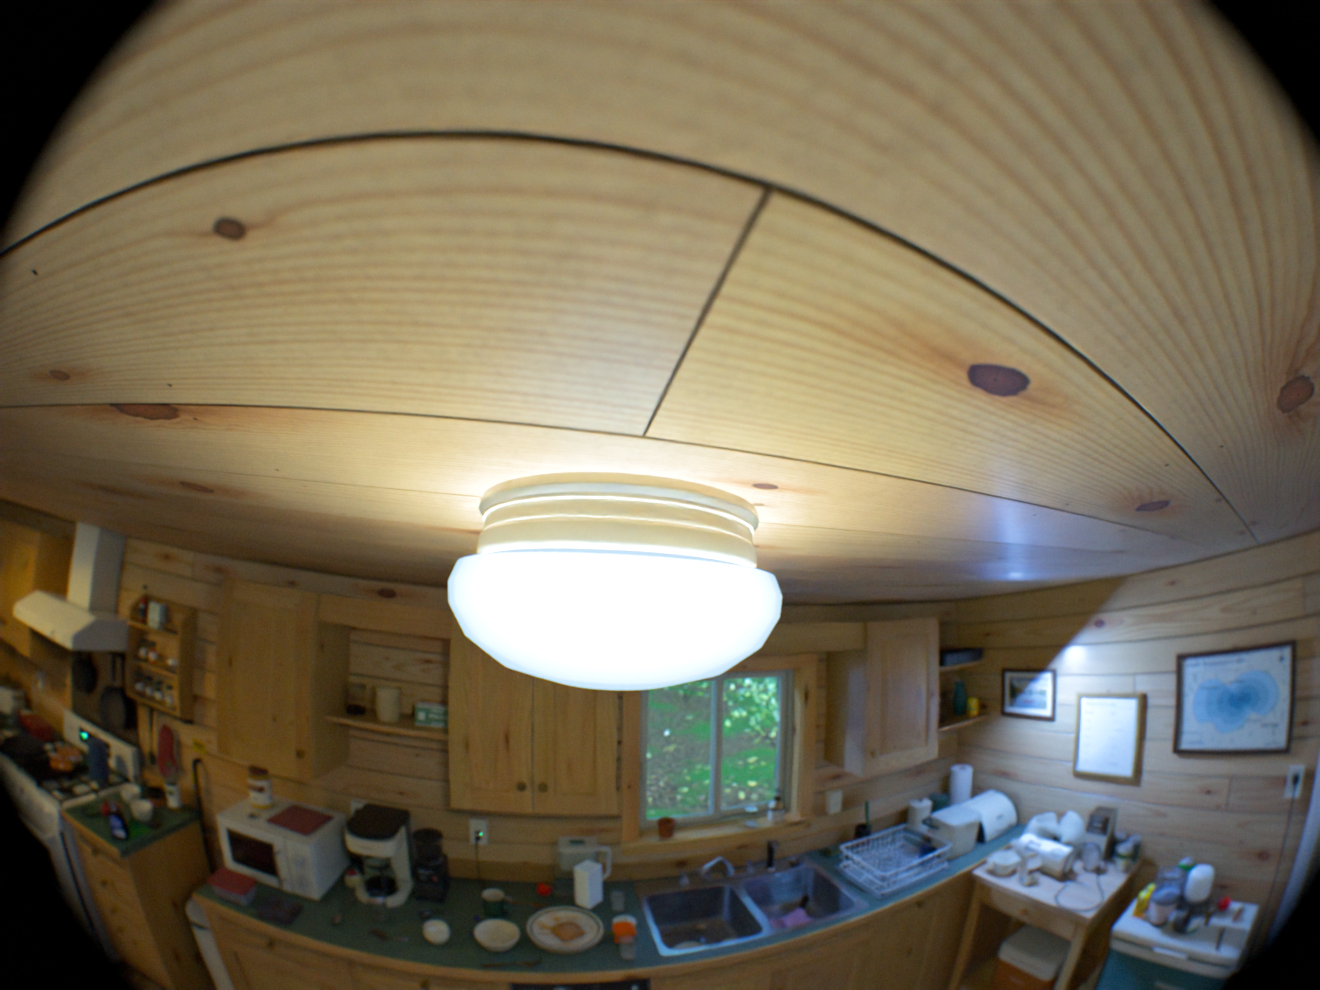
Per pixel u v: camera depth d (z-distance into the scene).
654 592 0.220
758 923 1.145
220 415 0.155
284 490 0.296
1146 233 0.057
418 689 1.478
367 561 0.839
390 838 1.057
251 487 0.287
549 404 0.172
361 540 0.545
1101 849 0.940
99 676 0.849
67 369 0.074
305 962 0.581
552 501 0.252
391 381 0.147
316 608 1.186
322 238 0.076
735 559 0.284
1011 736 1.729
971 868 1.251
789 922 1.261
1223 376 0.093
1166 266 0.063
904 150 0.061
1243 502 0.255
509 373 0.148
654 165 0.071
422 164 0.064
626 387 0.160
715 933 1.263
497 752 1.240
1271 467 0.158
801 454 0.220
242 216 0.060
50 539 0.711
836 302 0.110
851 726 1.705
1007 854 1.206
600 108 0.058
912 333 0.119
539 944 0.929
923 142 0.059
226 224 0.059
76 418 0.115
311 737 1.054
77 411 0.109
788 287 0.106
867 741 1.594
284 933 0.581
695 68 0.050
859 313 0.113
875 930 1.122
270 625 1.101
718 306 0.115
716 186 0.076
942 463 0.222
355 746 1.327
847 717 1.744
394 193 0.069
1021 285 0.090
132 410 0.129
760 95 0.055
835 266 0.097
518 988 0.780
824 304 0.111
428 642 1.540
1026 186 0.061
